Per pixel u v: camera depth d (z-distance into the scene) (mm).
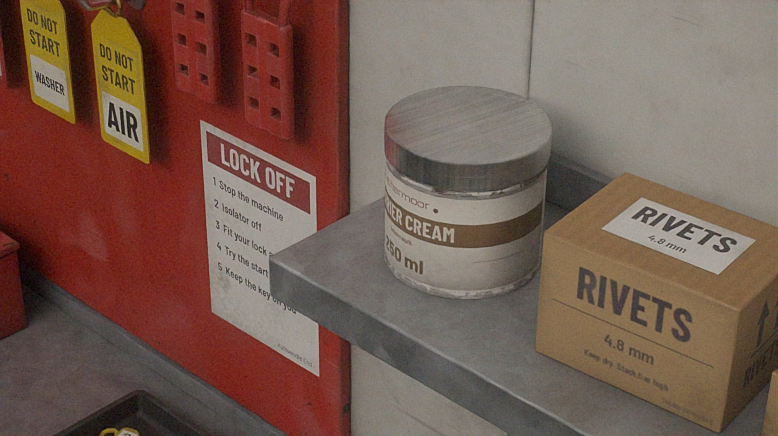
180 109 1178
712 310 727
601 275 762
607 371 786
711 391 748
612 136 900
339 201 1086
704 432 758
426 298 855
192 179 1203
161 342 1333
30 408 1324
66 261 1398
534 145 826
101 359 1385
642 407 774
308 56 1047
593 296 771
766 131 822
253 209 1160
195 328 1285
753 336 746
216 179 1179
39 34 1236
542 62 916
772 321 762
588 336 785
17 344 1403
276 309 1189
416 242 846
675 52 844
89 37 1229
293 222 1131
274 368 1224
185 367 1321
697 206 797
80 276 1390
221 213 1192
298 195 1114
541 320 801
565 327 792
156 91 1191
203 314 1268
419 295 857
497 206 826
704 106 845
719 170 854
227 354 1265
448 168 812
